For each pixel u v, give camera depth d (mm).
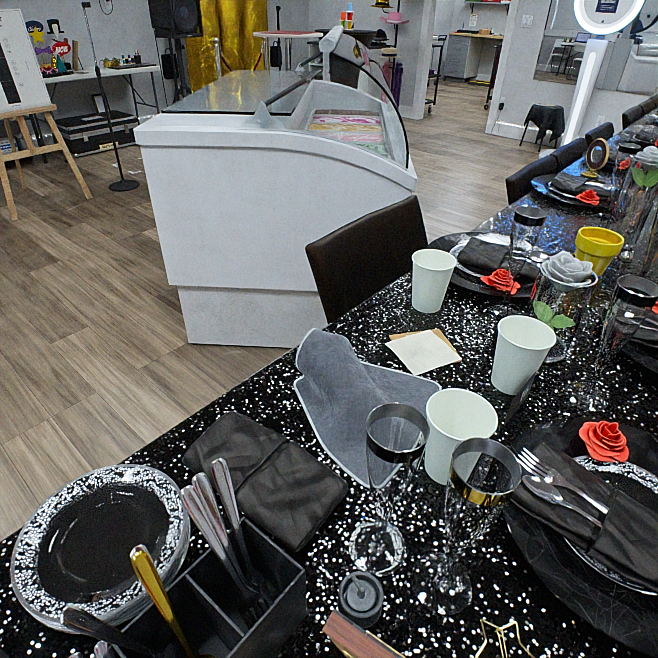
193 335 1982
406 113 6036
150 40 4885
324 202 1568
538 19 4570
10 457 1499
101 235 2920
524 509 550
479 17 8705
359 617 448
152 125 1503
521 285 1033
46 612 430
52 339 2028
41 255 2685
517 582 504
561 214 1407
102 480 561
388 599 488
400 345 844
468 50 8582
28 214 3195
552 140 4791
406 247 1319
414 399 735
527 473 581
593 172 1734
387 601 486
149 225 3055
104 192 3566
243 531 461
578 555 523
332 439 657
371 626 465
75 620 328
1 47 2764
